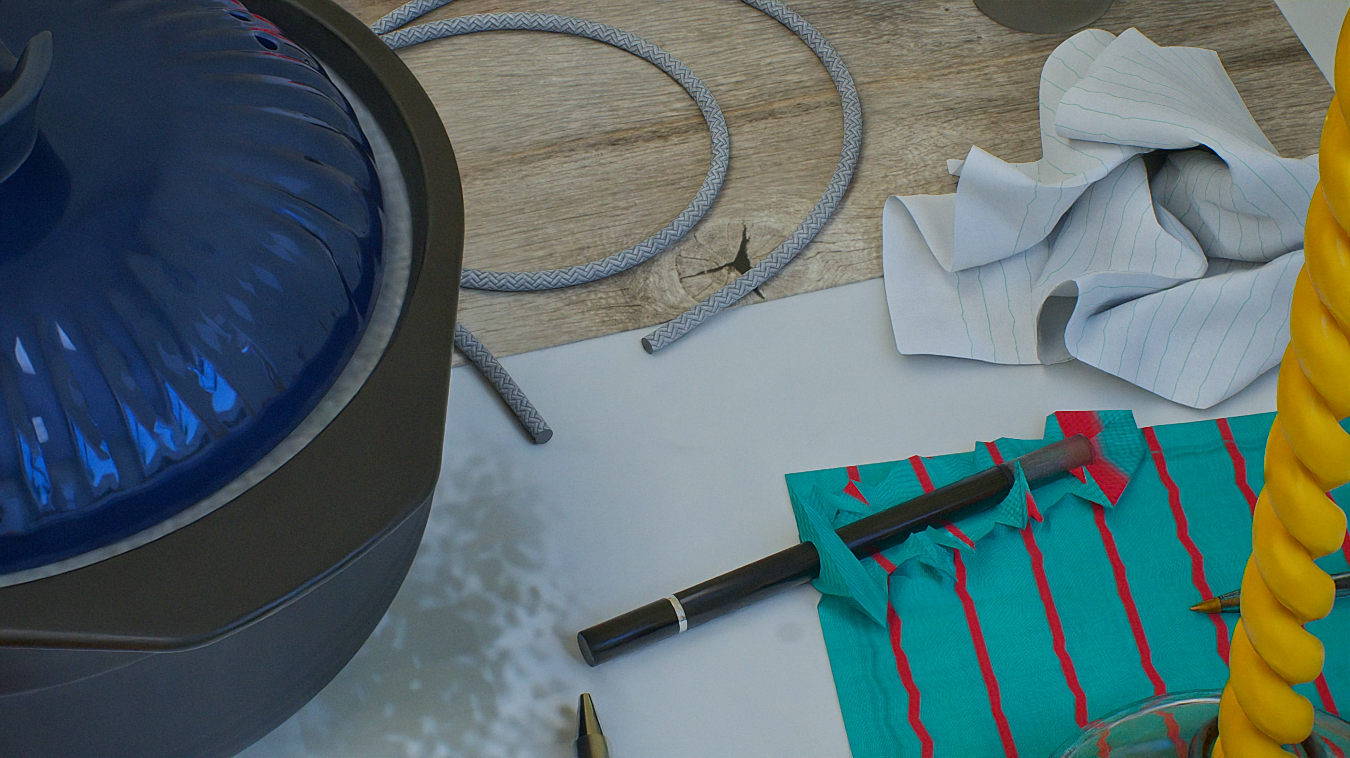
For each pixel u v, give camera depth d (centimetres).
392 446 72.1
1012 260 92.3
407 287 76.8
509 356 90.1
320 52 82.6
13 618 68.8
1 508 69.9
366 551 70.3
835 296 91.6
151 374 71.1
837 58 98.0
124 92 76.0
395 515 70.7
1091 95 90.0
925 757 79.9
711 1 100.8
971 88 97.7
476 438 87.9
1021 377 89.3
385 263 77.1
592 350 90.2
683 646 82.6
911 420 88.2
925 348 89.2
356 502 71.0
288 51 79.3
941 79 98.1
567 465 87.2
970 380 89.2
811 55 98.9
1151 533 85.0
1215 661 81.9
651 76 98.3
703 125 96.7
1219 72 94.0
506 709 81.3
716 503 86.1
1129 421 87.0
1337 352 61.7
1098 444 86.6
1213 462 86.8
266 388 72.5
